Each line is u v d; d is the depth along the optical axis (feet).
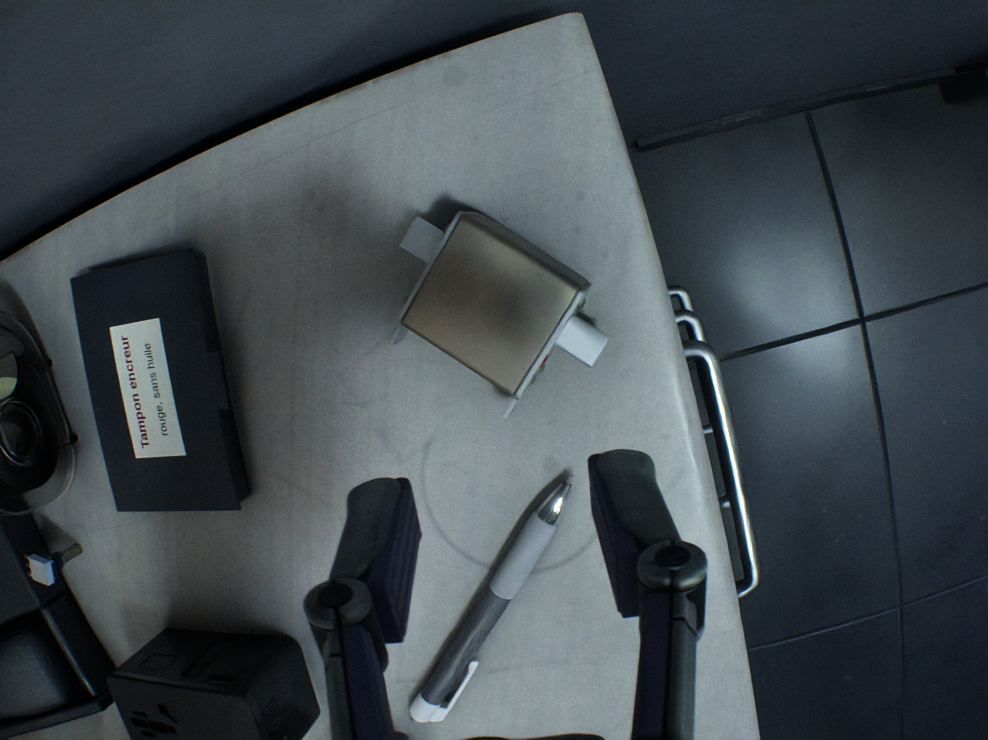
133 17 0.629
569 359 0.945
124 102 0.849
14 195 1.008
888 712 3.386
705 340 1.565
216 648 1.078
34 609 1.120
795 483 3.316
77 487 1.158
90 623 1.214
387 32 0.952
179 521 1.116
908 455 3.174
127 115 0.901
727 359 3.295
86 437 1.133
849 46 1.813
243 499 1.052
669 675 0.326
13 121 0.734
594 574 0.986
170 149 1.143
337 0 0.786
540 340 0.850
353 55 1.005
